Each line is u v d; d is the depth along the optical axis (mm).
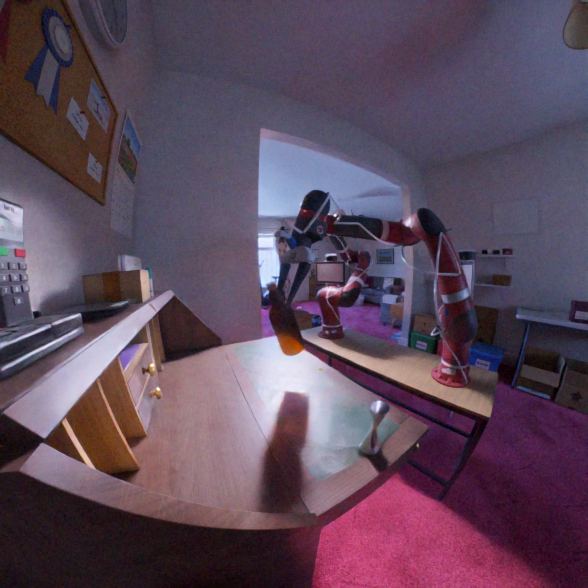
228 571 97
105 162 434
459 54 545
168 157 891
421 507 517
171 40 533
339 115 1383
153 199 905
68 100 198
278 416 423
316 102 1225
